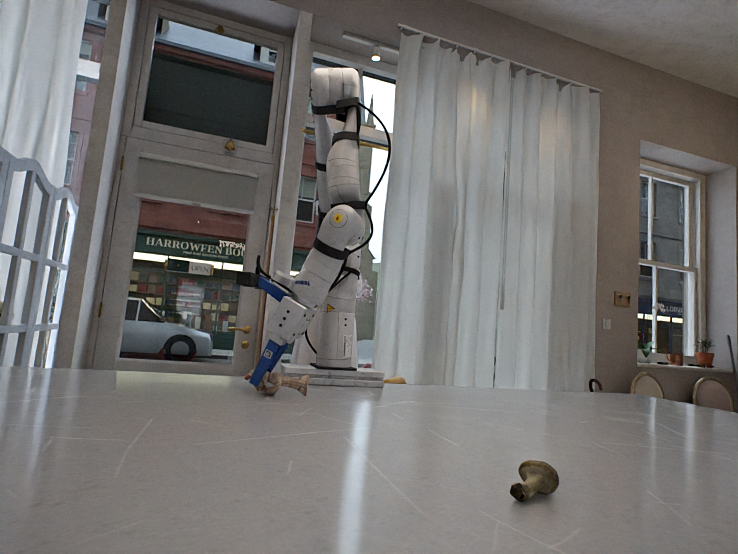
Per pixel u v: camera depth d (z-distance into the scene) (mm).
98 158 2429
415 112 3083
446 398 1073
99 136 2439
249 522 327
